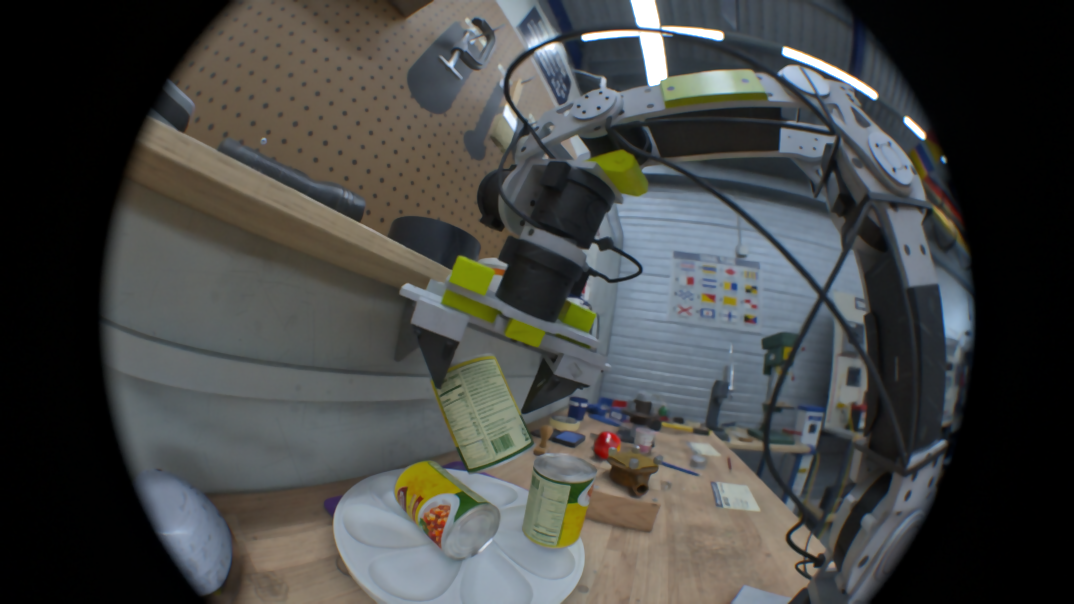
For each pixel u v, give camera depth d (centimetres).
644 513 31.5
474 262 19.1
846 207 8.0
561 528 24.2
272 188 10.1
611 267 204.7
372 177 28.1
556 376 23.6
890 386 5.1
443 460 46.5
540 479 26.1
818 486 121.7
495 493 36.7
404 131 30.4
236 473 13.4
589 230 20.2
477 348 59.6
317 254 22.5
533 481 27.1
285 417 21.8
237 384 15.0
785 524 23.5
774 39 128.2
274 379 19.5
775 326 179.3
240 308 16.6
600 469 44.0
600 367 24.2
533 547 24.8
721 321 201.7
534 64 61.4
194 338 10.9
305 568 10.1
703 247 219.3
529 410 26.2
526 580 18.0
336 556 14.1
